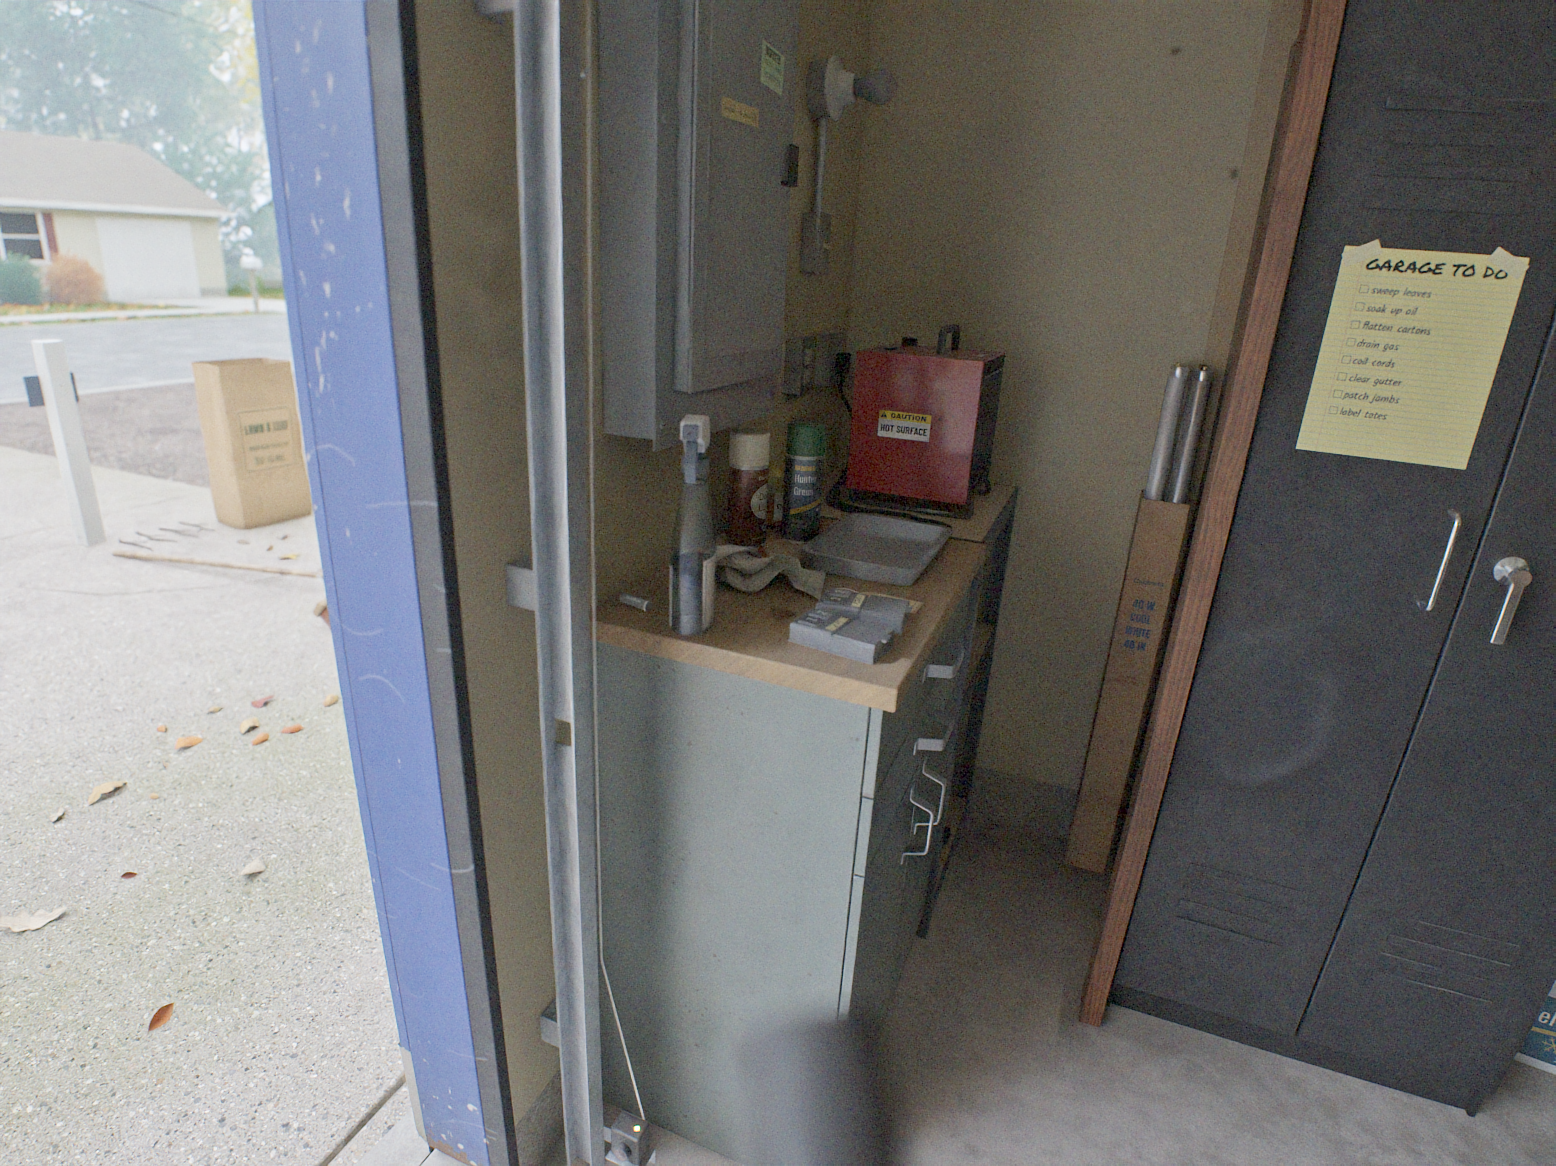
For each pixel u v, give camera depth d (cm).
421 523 84.8
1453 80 98.4
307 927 170.5
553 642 95.0
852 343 194.3
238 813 204.1
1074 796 207.0
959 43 166.3
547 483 88.4
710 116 96.3
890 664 97.7
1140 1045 152.9
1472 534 112.4
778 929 110.1
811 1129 15.3
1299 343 113.9
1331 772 129.5
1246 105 150.7
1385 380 111.1
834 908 105.2
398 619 90.7
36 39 3030.3
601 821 117.0
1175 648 129.5
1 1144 122.1
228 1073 137.7
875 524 145.4
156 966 157.8
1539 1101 141.6
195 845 191.9
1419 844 127.3
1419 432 111.3
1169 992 152.5
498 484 91.2
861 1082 16.1
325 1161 125.4
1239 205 155.7
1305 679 126.9
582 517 87.3
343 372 82.8
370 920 173.6
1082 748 202.4
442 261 77.9
